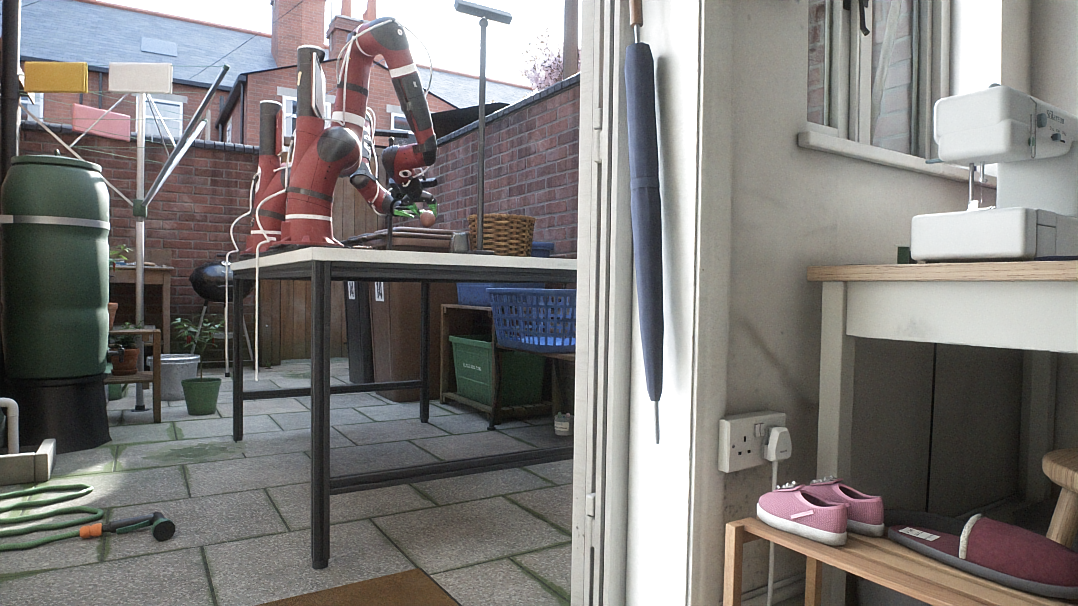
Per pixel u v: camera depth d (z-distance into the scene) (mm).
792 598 1198
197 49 16927
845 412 1134
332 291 5860
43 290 2541
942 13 1679
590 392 1288
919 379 1431
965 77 1673
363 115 2187
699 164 1043
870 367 1326
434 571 1599
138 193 3473
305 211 1930
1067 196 1080
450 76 22591
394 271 1683
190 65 15873
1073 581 735
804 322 1205
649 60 1088
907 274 1004
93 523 1849
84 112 3478
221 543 1736
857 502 954
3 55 2757
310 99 1951
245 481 2292
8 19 2755
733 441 1056
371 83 13180
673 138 1086
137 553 1653
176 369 3812
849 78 1506
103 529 1750
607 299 1217
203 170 5271
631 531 1178
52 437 2572
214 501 2073
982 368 1591
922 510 1459
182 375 3840
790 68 1163
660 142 1113
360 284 4397
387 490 2230
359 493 2190
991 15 1617
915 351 1418
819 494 1005
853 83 1493
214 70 16104
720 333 1062
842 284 1120
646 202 1068
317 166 1923
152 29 17089
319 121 1971
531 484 2333
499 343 3049
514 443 2947
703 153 1039
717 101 1043
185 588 1469
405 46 2085
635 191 1083
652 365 1061
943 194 1463
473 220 2289
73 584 1466
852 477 1305
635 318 1170
